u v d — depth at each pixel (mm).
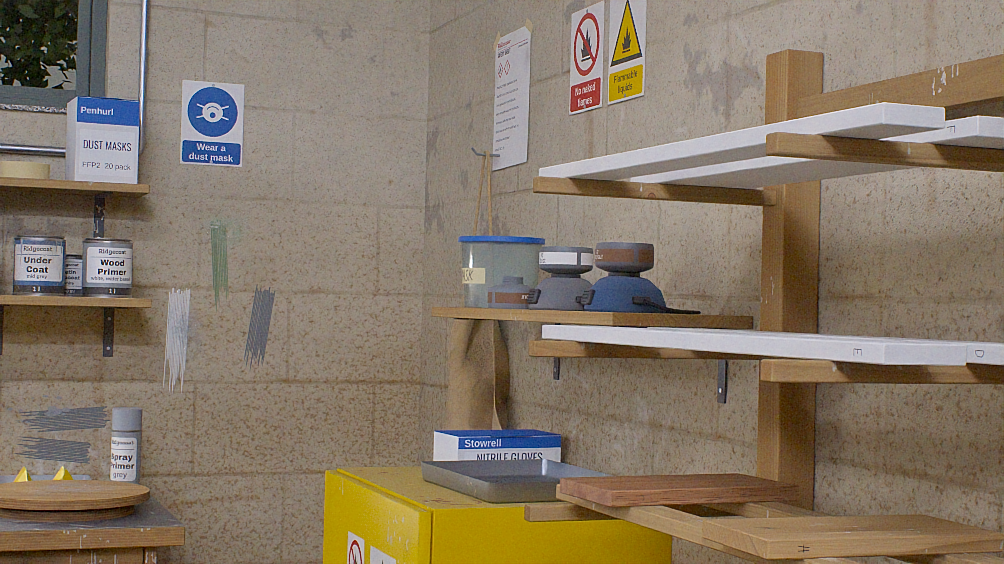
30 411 3492
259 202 3692
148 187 3408
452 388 3276
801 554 1496
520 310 2559
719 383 2388
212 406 3646
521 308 2746
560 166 2038
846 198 2081
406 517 2428
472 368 3276
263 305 3692
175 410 3614
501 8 3371
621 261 2311
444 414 3650
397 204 3820
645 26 2679
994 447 1778
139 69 3574
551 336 2093
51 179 3333
